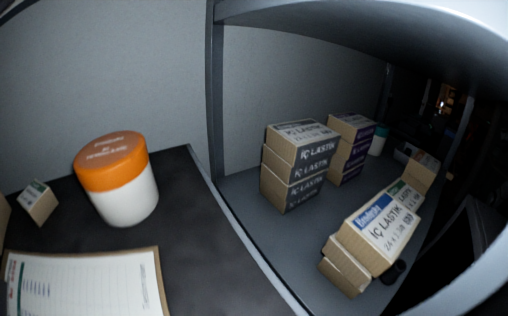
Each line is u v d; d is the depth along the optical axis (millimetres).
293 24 235
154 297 118
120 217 174
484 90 127
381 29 132
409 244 279
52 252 112
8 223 91
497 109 734
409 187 323
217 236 194
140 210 191
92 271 117
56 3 101
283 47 382
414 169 351
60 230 144
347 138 396
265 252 292
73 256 122
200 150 400
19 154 153
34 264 79
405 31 104
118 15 189
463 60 84
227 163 458
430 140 818
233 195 407
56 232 138
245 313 122
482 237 225
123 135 204
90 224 170
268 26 289
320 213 372
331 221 352
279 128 335
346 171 438
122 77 246
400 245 168
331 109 581
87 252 137
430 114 1462
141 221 195
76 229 156
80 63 189
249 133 450
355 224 204
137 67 253
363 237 186
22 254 75
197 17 263
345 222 209
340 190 436
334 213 371
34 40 105
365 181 468
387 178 481
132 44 229
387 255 159
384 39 176
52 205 164
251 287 145
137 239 172
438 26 57
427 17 55
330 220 355
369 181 468
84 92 215
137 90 272
